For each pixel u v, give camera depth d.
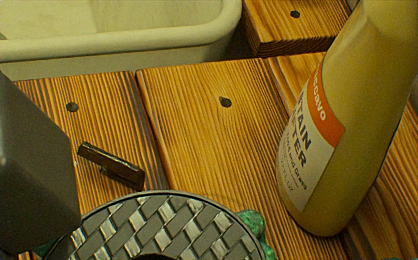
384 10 0.478
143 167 0.606
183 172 0.610
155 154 0.615
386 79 0.496
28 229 0.230
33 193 0.219
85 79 0.642
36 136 0.230
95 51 0.691
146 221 0.319
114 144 0.613
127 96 0.641
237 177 0.616
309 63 0.696
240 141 0.636
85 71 0.710
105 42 0.691
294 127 0.583
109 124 0.623
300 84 0.681
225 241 0.309
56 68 0.697
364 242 0.605
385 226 0.617
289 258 0.586
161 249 0.311
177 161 0.615
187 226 0.315
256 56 0.740
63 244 0.318
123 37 0.696
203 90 0.657
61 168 0.237
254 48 0.740
